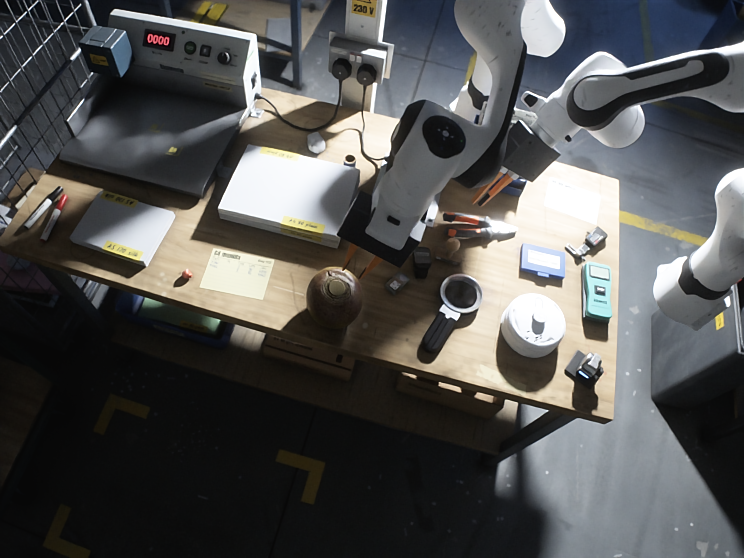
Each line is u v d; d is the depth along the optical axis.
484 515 1.762
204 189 1.259
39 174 2.049
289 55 2.516
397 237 0.812
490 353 1.144
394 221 0.816
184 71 1.326
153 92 1.400
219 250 1.213
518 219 1.328
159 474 1.738
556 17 1.135
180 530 1.657
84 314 1.554
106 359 1.919
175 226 1.236
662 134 2.785
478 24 0.789
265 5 2.691
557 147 2.647
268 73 2.739
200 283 1.169
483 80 1.314
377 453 1.842
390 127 1.447
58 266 1.172
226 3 2.680
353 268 1.219
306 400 1.694
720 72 0.722
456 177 0.852
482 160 0.818
